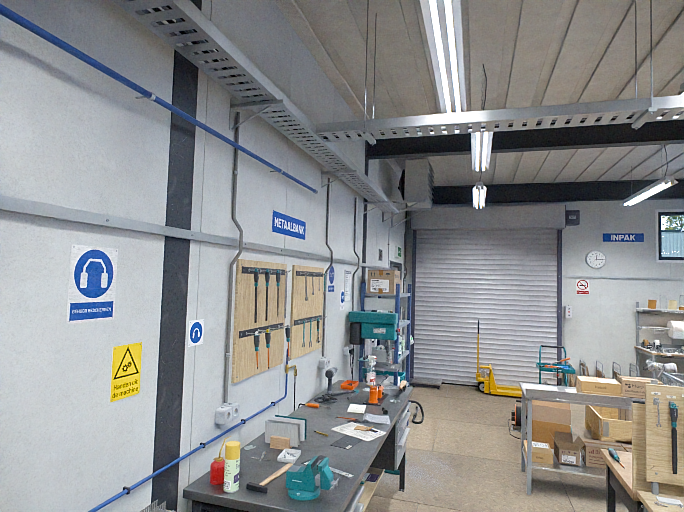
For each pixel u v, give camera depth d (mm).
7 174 1273
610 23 3086
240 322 2512
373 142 2933
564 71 3729
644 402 2168
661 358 7239
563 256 7752
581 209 7714
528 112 2479
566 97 4239
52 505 1423
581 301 7628
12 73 1282
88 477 1555
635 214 7471
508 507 3699
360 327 4575
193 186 2109
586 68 3730
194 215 2119
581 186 7647
